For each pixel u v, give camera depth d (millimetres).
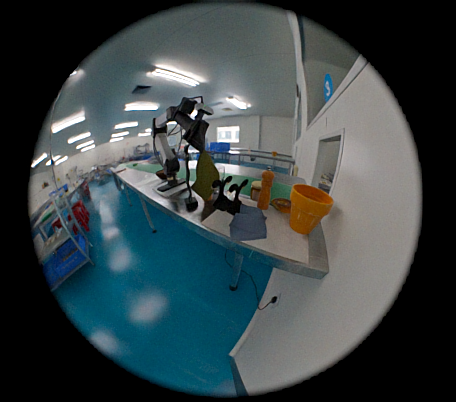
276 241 280
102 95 666
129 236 1131
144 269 790
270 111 3890
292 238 284
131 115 2681
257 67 1111
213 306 597
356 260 88
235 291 718
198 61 951
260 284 760
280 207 399
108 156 5851
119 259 788
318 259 203
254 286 749
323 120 362
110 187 2899
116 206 1763
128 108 2008
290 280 406
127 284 583
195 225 352
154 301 541
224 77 1603
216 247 1149
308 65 523
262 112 4246
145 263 853
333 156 1056
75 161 2911
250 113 4681
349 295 58
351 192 165
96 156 4762
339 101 151
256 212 362
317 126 490
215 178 423
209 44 536
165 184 599
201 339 338
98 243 847
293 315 185
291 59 617
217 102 3302
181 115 343
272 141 5159
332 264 164
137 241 1088
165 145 523
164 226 1399
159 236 1225
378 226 57
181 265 917
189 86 1902
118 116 2189
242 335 376
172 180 572
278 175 895
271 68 1049
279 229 323
